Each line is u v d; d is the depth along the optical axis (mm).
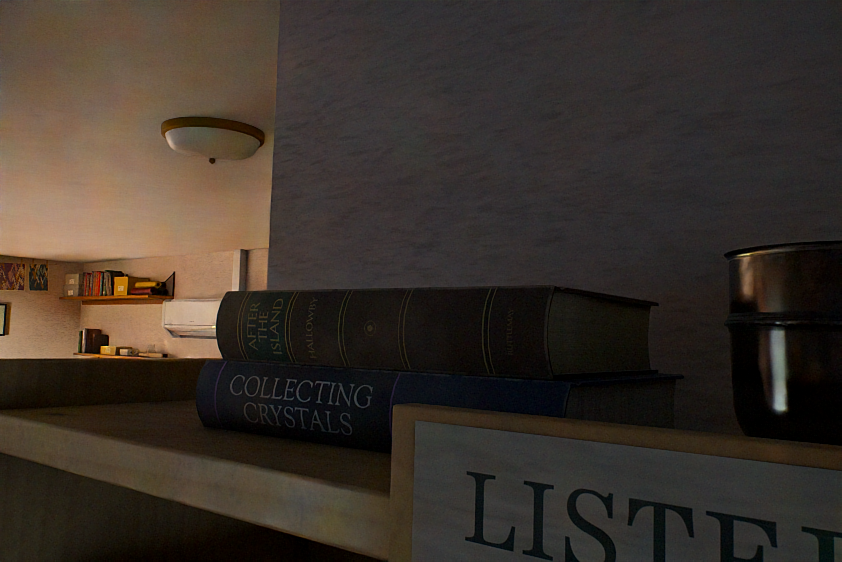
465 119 611
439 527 217
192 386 564
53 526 482
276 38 1537
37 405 476
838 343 240
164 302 5717
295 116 746
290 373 365
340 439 343
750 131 468
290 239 736
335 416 341
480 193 596
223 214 3847
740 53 476
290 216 739
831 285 242
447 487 216
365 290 346
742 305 268
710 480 170
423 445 223
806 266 247
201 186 3124
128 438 352
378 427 326
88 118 2162
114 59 1683
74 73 1784
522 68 580
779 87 460
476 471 210
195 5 1393
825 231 437
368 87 684
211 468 305
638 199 511
